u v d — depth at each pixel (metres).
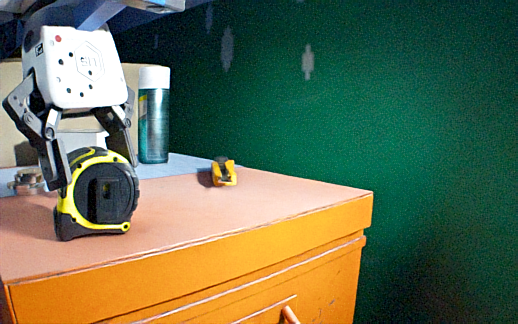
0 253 0.275
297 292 0.489
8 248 0.288
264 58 0.899
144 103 0.722
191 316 0.367
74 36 0.316
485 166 0.577
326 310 0.546
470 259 0.604
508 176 0.549
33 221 0.369
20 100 0.276
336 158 0.788
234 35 0.962
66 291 0.268
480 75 0.566
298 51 0.828
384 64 0.691
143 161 0.740
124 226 0.351
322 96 0.797
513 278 0.547
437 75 0.621
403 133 0.680
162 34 1.198
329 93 0.784
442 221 0.639
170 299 0.342
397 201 0.700
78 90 0.313
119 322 0.313
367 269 0.757
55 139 0.297
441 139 0.629
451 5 0.582
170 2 0.332
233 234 0.388
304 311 0.506
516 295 0.542
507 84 0.535
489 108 0.562
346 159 0.772
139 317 0.328
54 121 0.299
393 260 0.714
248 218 0.427
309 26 0.800
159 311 0.343
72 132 0.638
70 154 0.328
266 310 0.445
